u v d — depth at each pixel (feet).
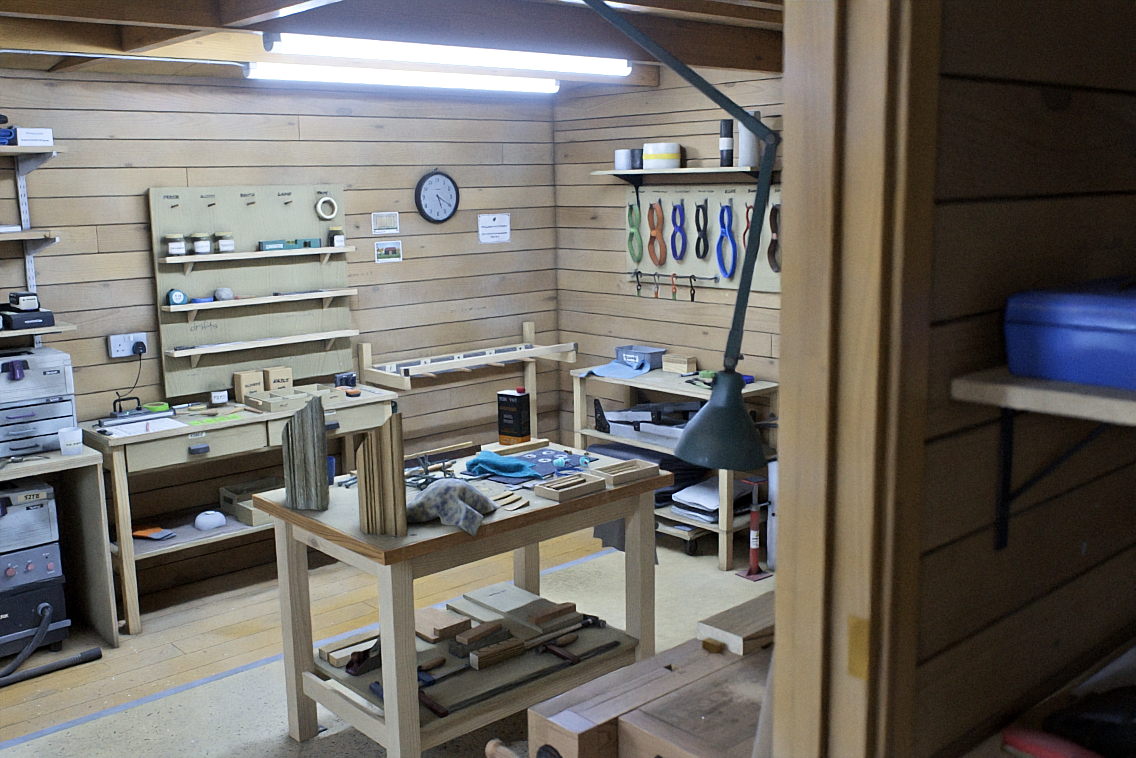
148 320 15.338
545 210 19.865
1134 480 4.658
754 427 6.020
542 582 15.969
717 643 6.657
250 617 14.867
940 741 3.784
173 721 11.996
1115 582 4.653
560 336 20.368
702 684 6.238
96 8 9.573
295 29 10.823
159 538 14.764
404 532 9.791
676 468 17.526
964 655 3.824
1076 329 3.350
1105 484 4.459
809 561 3.447
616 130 18.603
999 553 3.908
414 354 18.358
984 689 3.958
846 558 3.389
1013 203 3.673
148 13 9.871
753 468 5.924
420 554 9.659
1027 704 4.216
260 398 15.979
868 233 3.183
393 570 9.668
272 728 11.806
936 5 3.132
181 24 10.078
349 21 11.201
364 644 11.700
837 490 3.381
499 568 16.582
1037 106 3.705
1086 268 4.103
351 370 17.356
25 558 13.415
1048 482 4.104
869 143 3.142
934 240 3.371
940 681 3.732
